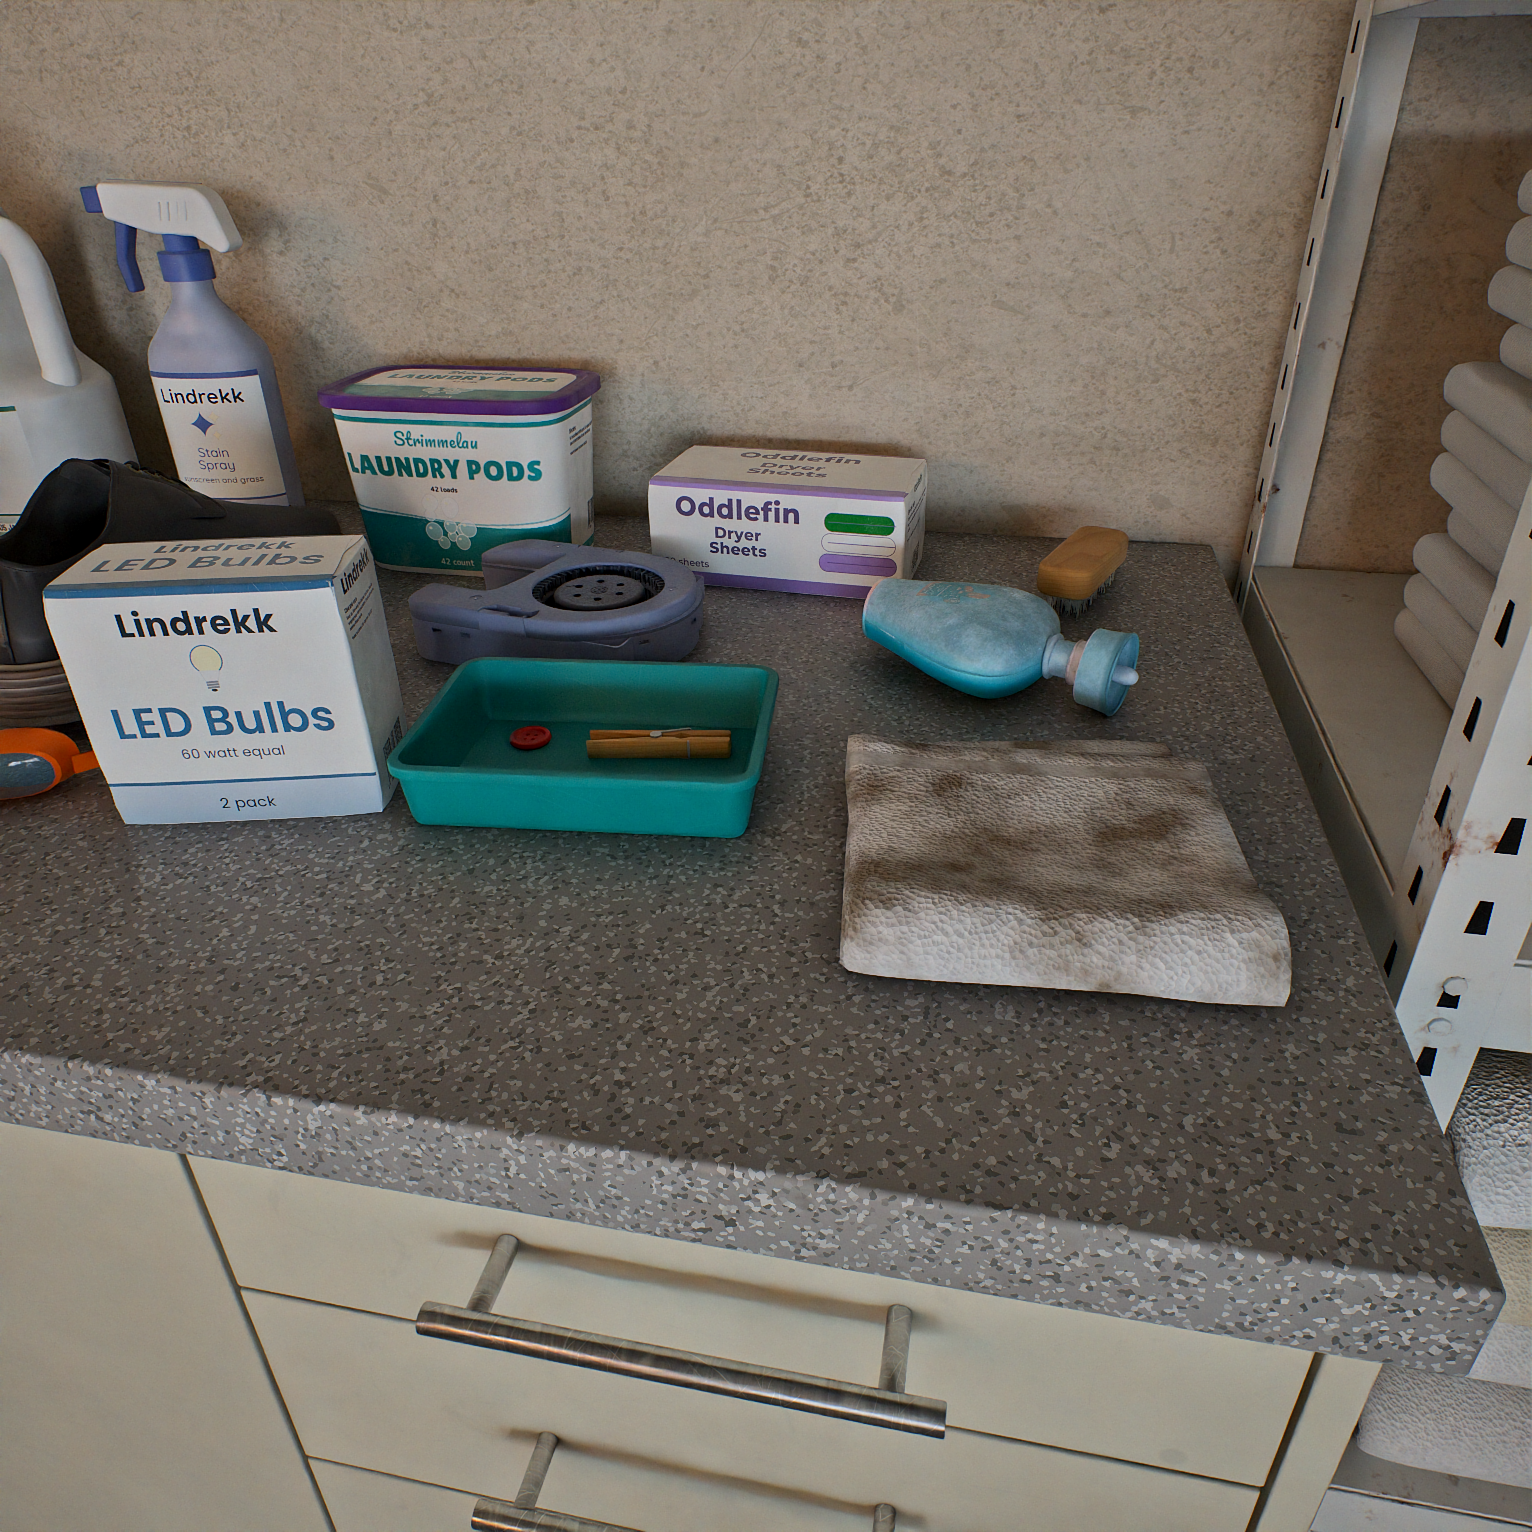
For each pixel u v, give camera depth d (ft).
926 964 1.348
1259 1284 1.070
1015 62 2.334
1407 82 2.218
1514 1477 1.993
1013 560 2.658
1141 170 2.383
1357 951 1.426
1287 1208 1.098
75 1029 1.341
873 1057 1.281
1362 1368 1.291
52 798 1.798
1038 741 1.783
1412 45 2.157
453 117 2.611
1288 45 2.227
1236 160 2.340
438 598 2.177
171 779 1.684
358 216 2.768
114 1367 1.933
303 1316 1.718
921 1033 1.313
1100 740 1.781
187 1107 1.285
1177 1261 1.078
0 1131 1.635
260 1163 1.311
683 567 2.301
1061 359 2.600
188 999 1.384
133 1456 2.097
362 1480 1.952
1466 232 2.320
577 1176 1.202
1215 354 2.529
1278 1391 1.341
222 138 2.742
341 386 2.541
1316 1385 1.323
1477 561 2.018
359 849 1.660
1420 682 2.146
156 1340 1.853
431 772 1.628
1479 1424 2.006
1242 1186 1.121
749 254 2.626
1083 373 2.606
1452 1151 1.880
